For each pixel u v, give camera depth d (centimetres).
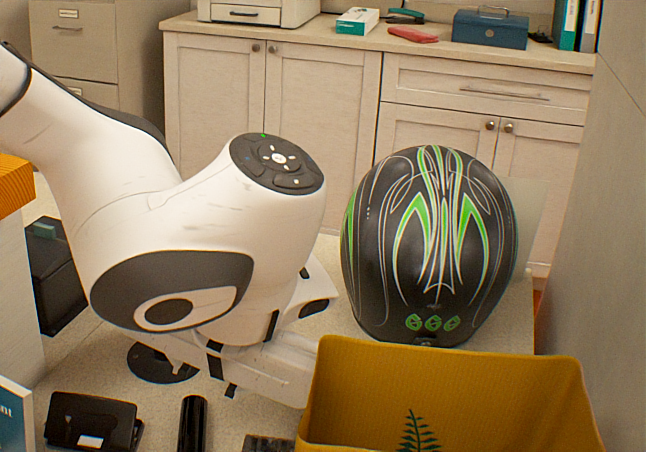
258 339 48.3
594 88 83.0
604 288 58.5
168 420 67.8
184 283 37.9
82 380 74.2
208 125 234.3
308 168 42.1
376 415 47.6
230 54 222.7
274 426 66.7
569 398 40.5
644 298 44.7
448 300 71.1
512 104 185.3
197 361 55.4
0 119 39.8
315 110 214.9
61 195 44.8
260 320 46.4
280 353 51.0
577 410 37.8
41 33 235.6
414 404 46.2
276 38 211.6
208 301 39.8
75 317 87.3
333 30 215.0
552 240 190.5
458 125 194.6
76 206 42.6
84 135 44.8
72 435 63.7
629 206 55.6
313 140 218.2
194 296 38.8
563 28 187.7
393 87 200.5
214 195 39.9
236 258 40.0
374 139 208.3
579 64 171.9
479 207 73.3
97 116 45.6
